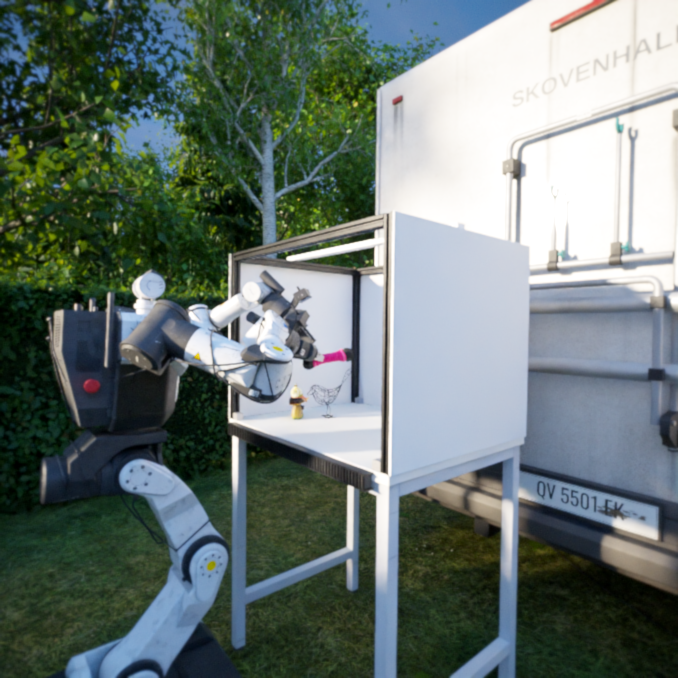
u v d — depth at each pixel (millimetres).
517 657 1710
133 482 1156
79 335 1062
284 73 8252
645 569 1495
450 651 1741
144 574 2255
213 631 1803
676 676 1621
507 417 1404
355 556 2104
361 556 2453
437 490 2148
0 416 2745
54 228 5002
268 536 2661
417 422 1121
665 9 1502
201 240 7236
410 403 1102
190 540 1289
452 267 1198
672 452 1496
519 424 1454
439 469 1194
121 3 8406
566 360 1652
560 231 1771
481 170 2039
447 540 2657
